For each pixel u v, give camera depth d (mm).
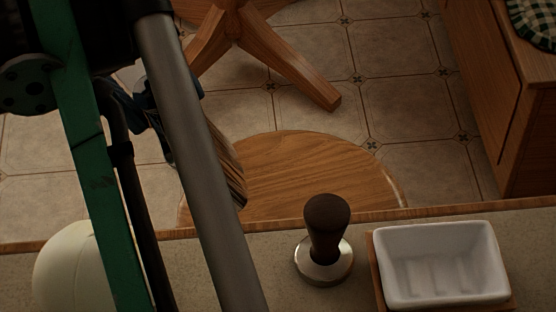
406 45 2346
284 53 2183
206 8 2262
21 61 310
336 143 1313
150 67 301
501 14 1757
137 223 309
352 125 2168
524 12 1733
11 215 2010
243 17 2176
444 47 2339
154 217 1999
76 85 317
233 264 282
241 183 619
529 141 1771
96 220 305
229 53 2338
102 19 325
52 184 2065
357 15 2426
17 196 2045
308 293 826
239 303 279
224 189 291
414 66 2295
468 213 883
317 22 2411
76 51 320
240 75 2285
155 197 2036
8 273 846
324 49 2342
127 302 298
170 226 1983
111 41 326
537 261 845
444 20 2286
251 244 863
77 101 316
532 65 1662
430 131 2151
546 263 843
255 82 2268
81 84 318
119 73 557
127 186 313
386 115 2187
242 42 2252
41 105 329
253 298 280
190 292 829
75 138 312
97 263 736
